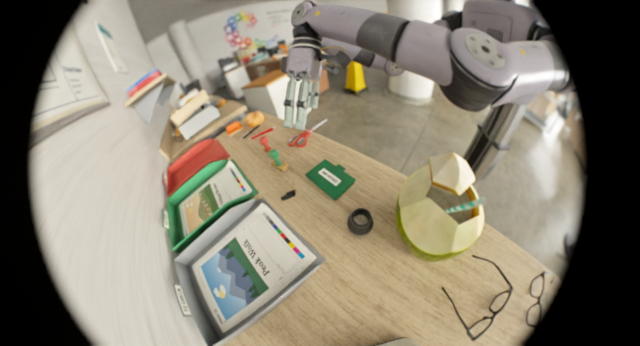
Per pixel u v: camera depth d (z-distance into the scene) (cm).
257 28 660.1
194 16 379.7
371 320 18.6
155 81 51.3
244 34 636.9
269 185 46.9
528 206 56.3
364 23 15.0
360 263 27.1
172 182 59.4
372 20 14.2
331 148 52.4
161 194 48.3
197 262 31.9
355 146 177.1
